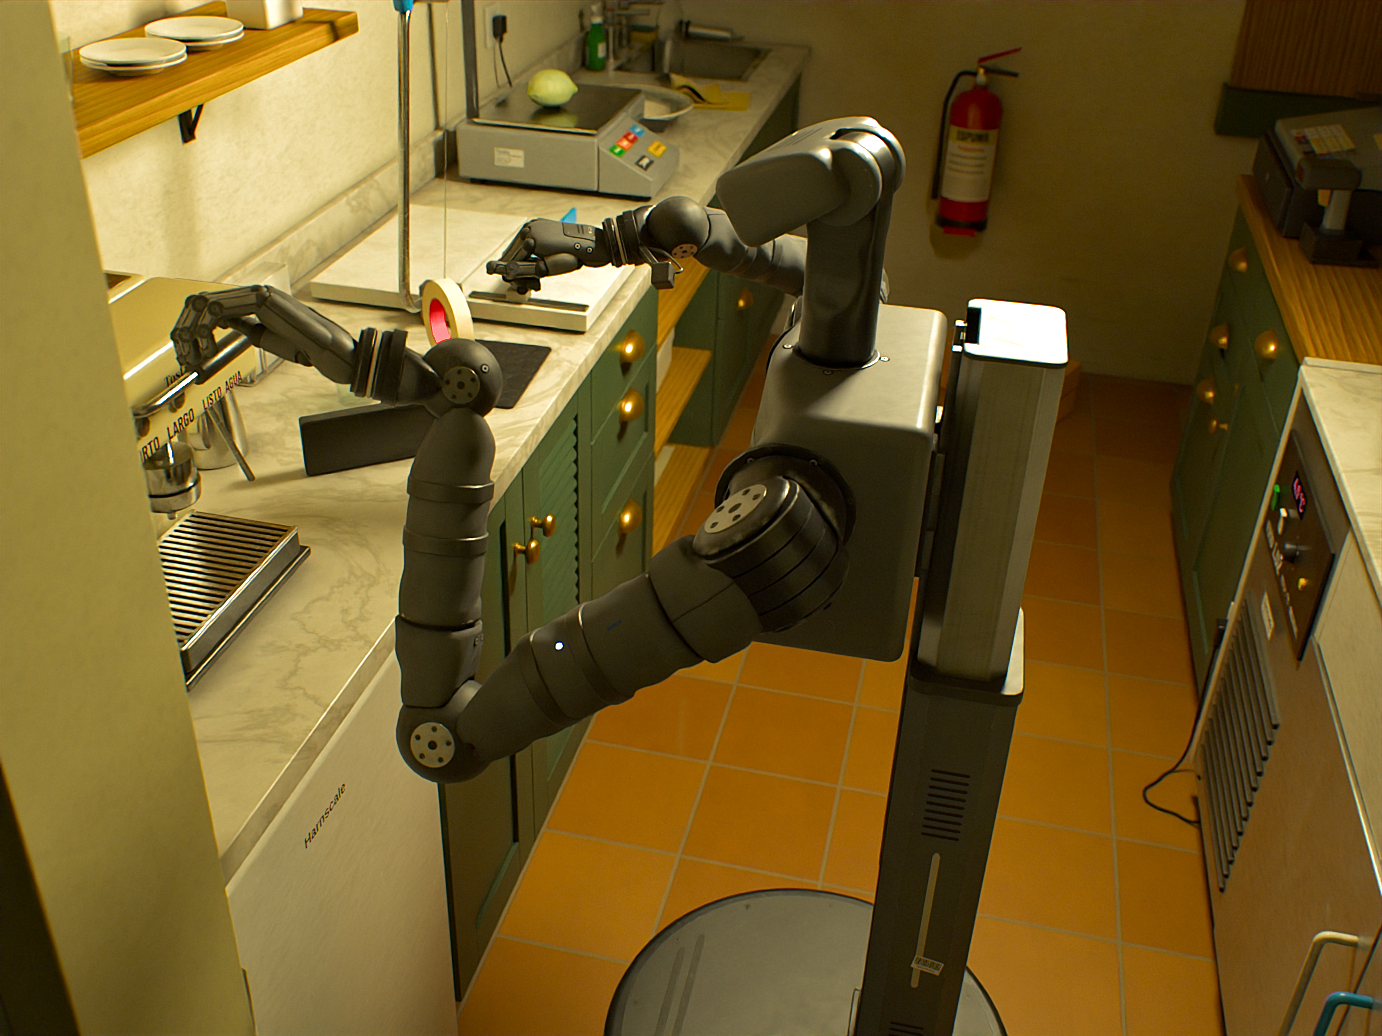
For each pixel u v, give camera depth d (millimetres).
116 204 1781
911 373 1242
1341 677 1693
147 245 1860
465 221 2422
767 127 3474
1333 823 1622
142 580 809
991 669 1337
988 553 1272
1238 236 2907
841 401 1188
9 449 678
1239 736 2160
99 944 821
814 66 3919
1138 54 3702
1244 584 2285
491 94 3007
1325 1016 1434
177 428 1272
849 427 1155
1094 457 3705
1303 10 3462
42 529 712
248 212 2104
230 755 1250
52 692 740
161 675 845
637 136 2733
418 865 1666
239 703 1314
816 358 1248
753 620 1106
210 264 2020
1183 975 2193
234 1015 1011
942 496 1273
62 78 677
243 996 1021
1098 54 3726
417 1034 1756
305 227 2245
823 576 1096
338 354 1110
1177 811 2520
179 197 1918
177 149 1896
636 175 2613
